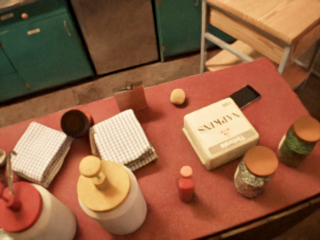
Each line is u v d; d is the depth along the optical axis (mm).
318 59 2233
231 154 727
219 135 735
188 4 1929
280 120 841
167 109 910
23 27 1716
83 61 2097
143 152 747
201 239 708
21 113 2187
